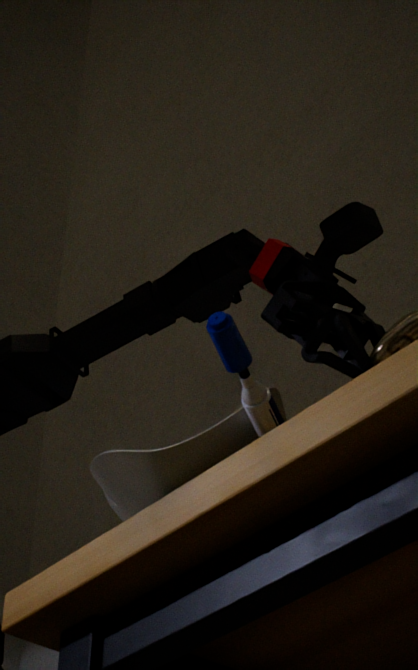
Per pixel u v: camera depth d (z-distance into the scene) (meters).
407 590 0.873
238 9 2.218
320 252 1.306
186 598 0.842
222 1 2.280
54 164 2.463
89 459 1.990
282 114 1.959
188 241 2.025
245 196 1.946
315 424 0.748
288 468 0.756
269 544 0.798
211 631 0.832
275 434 0.773
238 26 2.192
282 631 0.923
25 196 2.372
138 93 2.396
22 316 2.231
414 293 1.550
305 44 1.991
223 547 0.829
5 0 2.592
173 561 0.845
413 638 0.931
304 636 0.929
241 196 1.955
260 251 1.335
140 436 1.902
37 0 2.660
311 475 0.762
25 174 2.398
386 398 0.709
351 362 1.313
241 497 0.782
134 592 0.880
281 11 2.095
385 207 1.664
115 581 0.868
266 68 2.056
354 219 1.278
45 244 2.349
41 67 2.570
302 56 1.984
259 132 1.991
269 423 0.804
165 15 2.447
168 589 0.861
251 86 2.070
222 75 2.164
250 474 0.776
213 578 0.828
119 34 2.584
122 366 2.027
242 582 0.804
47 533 1.999
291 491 0.776
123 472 0.862
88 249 2.291
